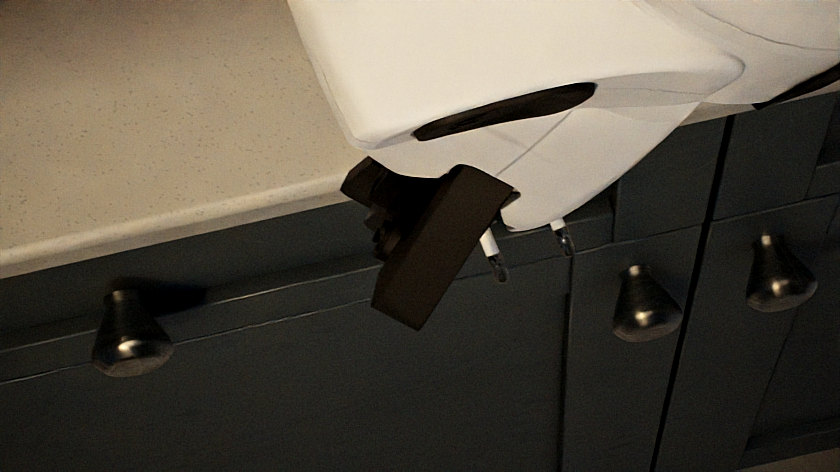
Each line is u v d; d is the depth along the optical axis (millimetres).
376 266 990
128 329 931
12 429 1124
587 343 1177
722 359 1268
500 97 405
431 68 405
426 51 405
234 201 852
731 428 1435
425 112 405
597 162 482
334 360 1135
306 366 1134
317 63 413
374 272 995
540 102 421
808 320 1263
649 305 1055
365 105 406
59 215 852
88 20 875
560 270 1051
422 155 516
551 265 1041
